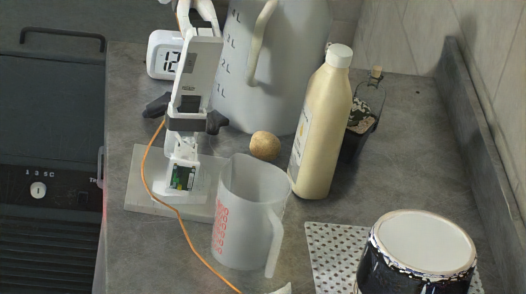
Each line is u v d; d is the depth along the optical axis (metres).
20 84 2.745
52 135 2.824
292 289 1.979
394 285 1.824
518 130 2.130
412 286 1.814
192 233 2.041
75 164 2.871
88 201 2.926
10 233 2.961
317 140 2.093
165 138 2.116
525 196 2.072
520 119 2.126
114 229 2.015
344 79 2.056
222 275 1.976
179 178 2.029
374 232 1.859
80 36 2.721
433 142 2.360
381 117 2.393
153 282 1.936
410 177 2.262
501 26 2.254
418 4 2.760
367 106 2.230
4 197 2.901
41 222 2.950
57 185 2.894
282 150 2.257
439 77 2.503
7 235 2.963
